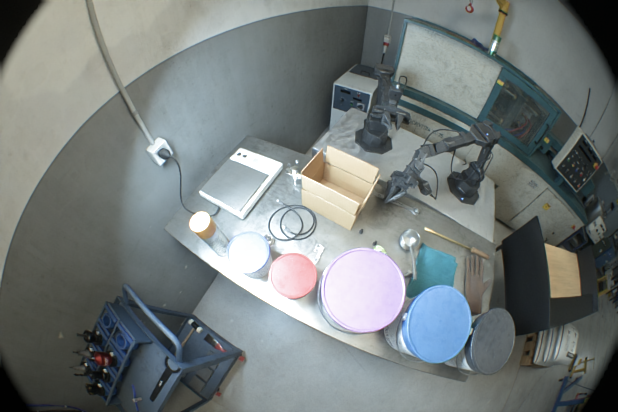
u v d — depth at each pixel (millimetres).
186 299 1206
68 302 391
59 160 295
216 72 714
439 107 1233
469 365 347
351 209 627
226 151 1042
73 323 406
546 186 987
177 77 569
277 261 572
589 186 632
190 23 460
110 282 609
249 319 1334
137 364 485
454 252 680
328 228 740
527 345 939
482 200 880
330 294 441
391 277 455
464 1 899
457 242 688
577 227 839
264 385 1096
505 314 371
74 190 380
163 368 498
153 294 894
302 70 1283
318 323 583
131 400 391
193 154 843
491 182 945
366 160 992
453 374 454
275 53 956
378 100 936
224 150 1024
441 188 913
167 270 956
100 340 415
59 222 344
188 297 1221
